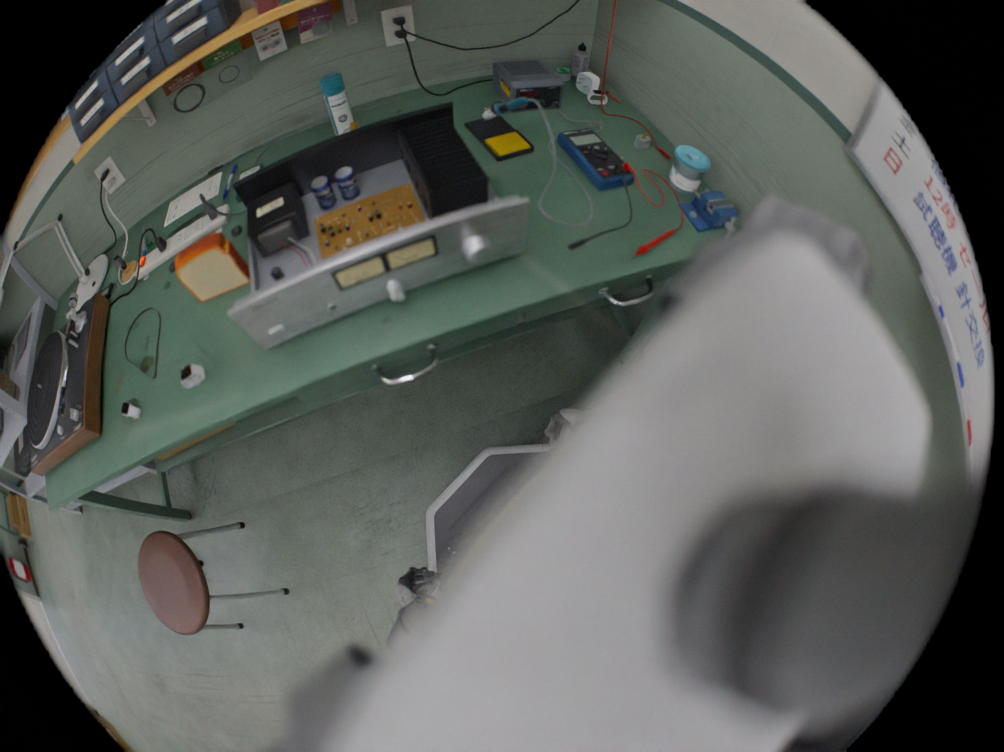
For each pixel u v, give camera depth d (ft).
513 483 3.429
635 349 4.149
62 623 2.983
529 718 0.285
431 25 2.121
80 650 2.891
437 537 3.298
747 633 0.184
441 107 1.998
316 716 0.405
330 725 0.389
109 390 1.949
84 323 1.797
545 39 2.503
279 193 1.987
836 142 1.116
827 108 1.008
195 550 3.957
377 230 2.091
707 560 0.300
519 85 2.314
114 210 2.130
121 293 2.188
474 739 0.278
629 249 2.175
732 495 0.344
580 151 2.277
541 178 2.336
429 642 0.314
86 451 1.814
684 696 0.283
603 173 2.210
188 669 3.391
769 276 0.420
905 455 0.343
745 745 0.244
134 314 2.118
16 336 1.827
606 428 0.370
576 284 2.100
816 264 0.431
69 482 1.732
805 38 0.702
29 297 1.803
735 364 0.384
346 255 1.666
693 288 0.651
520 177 2.337
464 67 2.657
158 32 0.593
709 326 0.396
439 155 1.959
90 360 1.798
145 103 1.408
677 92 2.135
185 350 2.018
